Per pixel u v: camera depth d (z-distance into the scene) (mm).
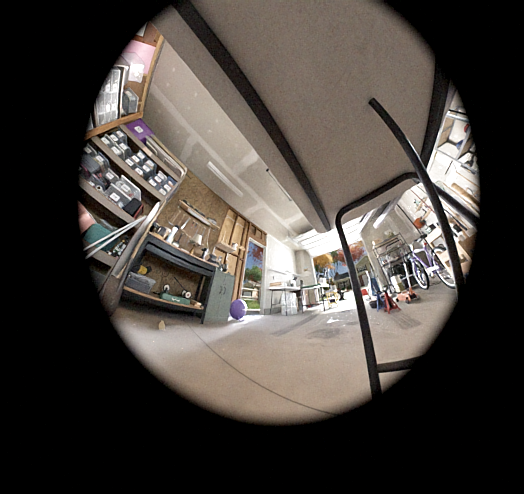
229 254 2564
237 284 2344
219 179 2575
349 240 4235
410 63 98
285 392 227
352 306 1971
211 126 1754
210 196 2673
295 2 76
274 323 1523
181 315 1005
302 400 183
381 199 367
